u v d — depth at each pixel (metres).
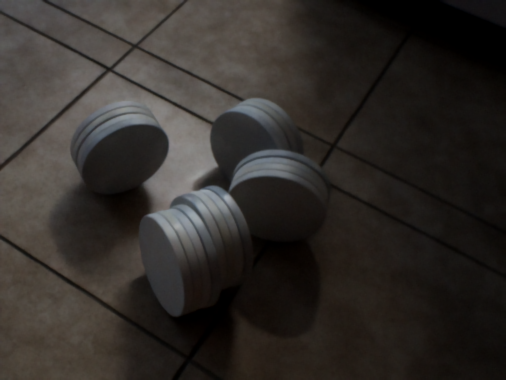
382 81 0.902
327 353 0.646
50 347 0.627
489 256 0.735
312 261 0.711
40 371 0.611
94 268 0.683
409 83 0.904
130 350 0.631
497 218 0.770
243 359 0.635
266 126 0.683
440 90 0.900
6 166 0.757
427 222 0.757
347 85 0.891
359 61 0.924
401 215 0.760
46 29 0.910
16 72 0.853
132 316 0.653
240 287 0.686
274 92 0.870
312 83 0.887
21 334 0.632
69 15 0.934
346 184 0.782
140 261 0.693
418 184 0.792
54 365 0.616
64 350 0.626
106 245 0.702
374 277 0.705
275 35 0.944
